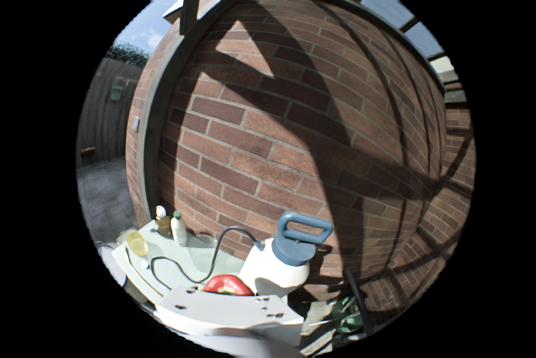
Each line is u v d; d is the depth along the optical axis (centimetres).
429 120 25.4
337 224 37.0
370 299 28.4
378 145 31.4
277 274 17.9
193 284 19.8
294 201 36.2
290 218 20.9
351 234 37.6
